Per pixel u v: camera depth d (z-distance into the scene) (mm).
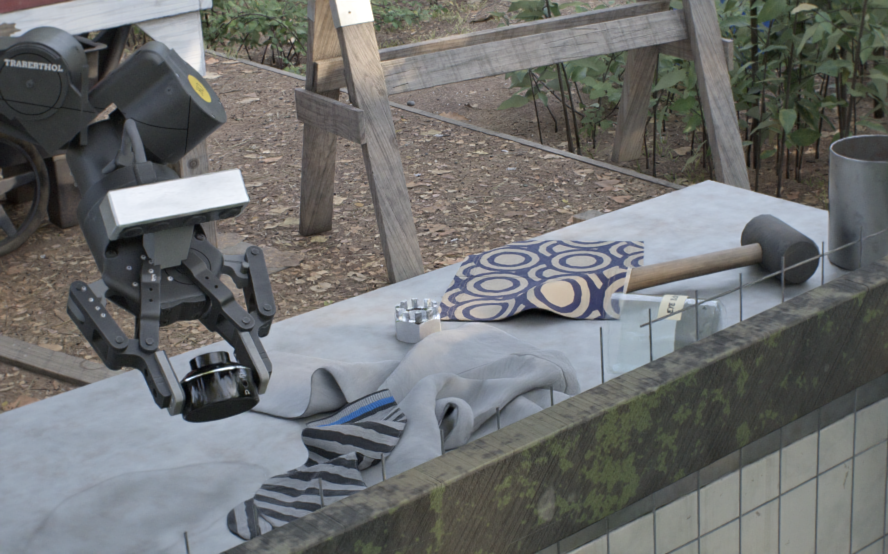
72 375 3868
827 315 1330
